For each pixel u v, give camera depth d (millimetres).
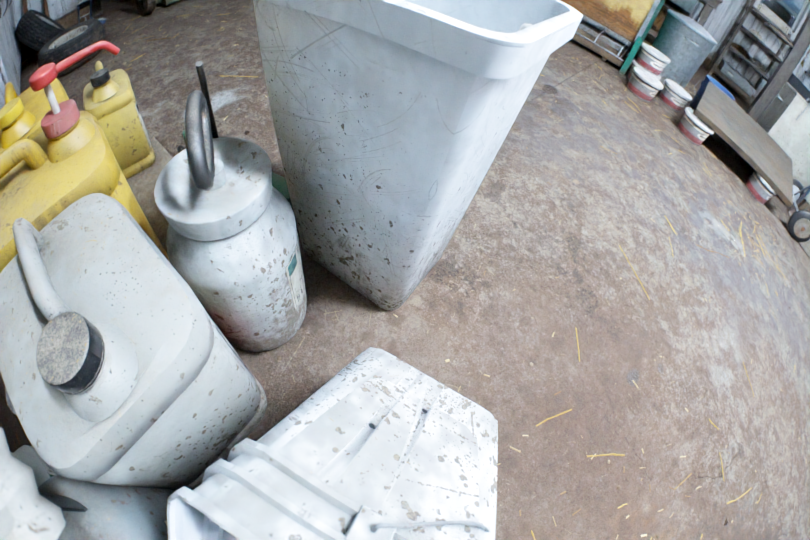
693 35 1479
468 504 279
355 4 234
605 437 617
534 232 867
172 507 182
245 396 427
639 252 918
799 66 2224
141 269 285
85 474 196
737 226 1176
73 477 187
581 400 652
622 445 612
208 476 209
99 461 206
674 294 862
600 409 648
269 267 413
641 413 656
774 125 1457
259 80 1025
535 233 866
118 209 317
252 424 497
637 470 587
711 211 1167
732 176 1451
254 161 373
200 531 236
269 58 351
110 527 214
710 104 1462
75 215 296
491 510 289
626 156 1196
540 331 720
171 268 306
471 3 414
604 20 1770
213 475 204
